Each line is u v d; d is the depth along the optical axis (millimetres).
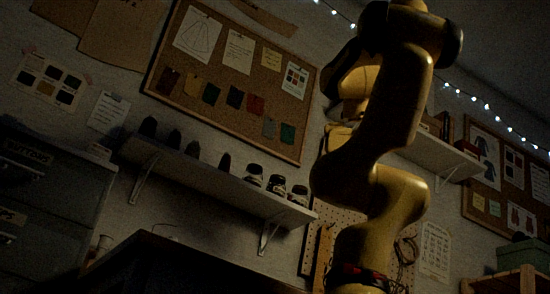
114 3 2060
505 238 2723
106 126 1881
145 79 2021
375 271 1065
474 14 2709
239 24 2315
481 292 2464
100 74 1938
